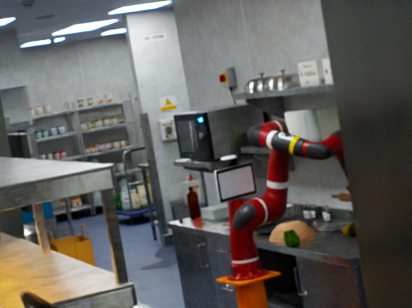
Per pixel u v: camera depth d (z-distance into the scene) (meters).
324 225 5.946
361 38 1.661
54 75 15.917
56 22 11.237
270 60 6.557
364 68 1.669
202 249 6.674
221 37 7.167
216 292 6.589
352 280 4.959
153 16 11.676
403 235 1.654
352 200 1.780
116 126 15.789
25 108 11.152
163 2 10.893
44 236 3.698
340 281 5.070
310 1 5.965
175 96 11.783
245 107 6.637
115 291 2.883
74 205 15.613
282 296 5.868
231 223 5.254
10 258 3.728
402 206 1.641
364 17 1.642
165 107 11.741
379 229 1.717
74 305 2.838
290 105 6.422
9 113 11.089
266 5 6.470
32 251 3.809
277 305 5.872
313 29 5.992
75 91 16.044
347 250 5.113
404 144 1.604
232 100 7.192
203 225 6.711
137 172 16.437
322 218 6.204
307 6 6.007
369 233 1.749
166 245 11.769
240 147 6.628
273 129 5.128
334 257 5.027
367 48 1.650
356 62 1.688
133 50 11.594
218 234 6.316
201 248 6.687
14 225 4.986
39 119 15.841
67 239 5.375
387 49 1.599
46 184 2.805
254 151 6.350
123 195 14.138
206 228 6.565
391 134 1.632
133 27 11.590
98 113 16.186
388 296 1.730
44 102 15.866
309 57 6.095
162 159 11.741
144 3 10.587
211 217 6.907
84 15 10.882
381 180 1.684
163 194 11.752
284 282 6.109
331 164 6.088
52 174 2.869
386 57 1.606
